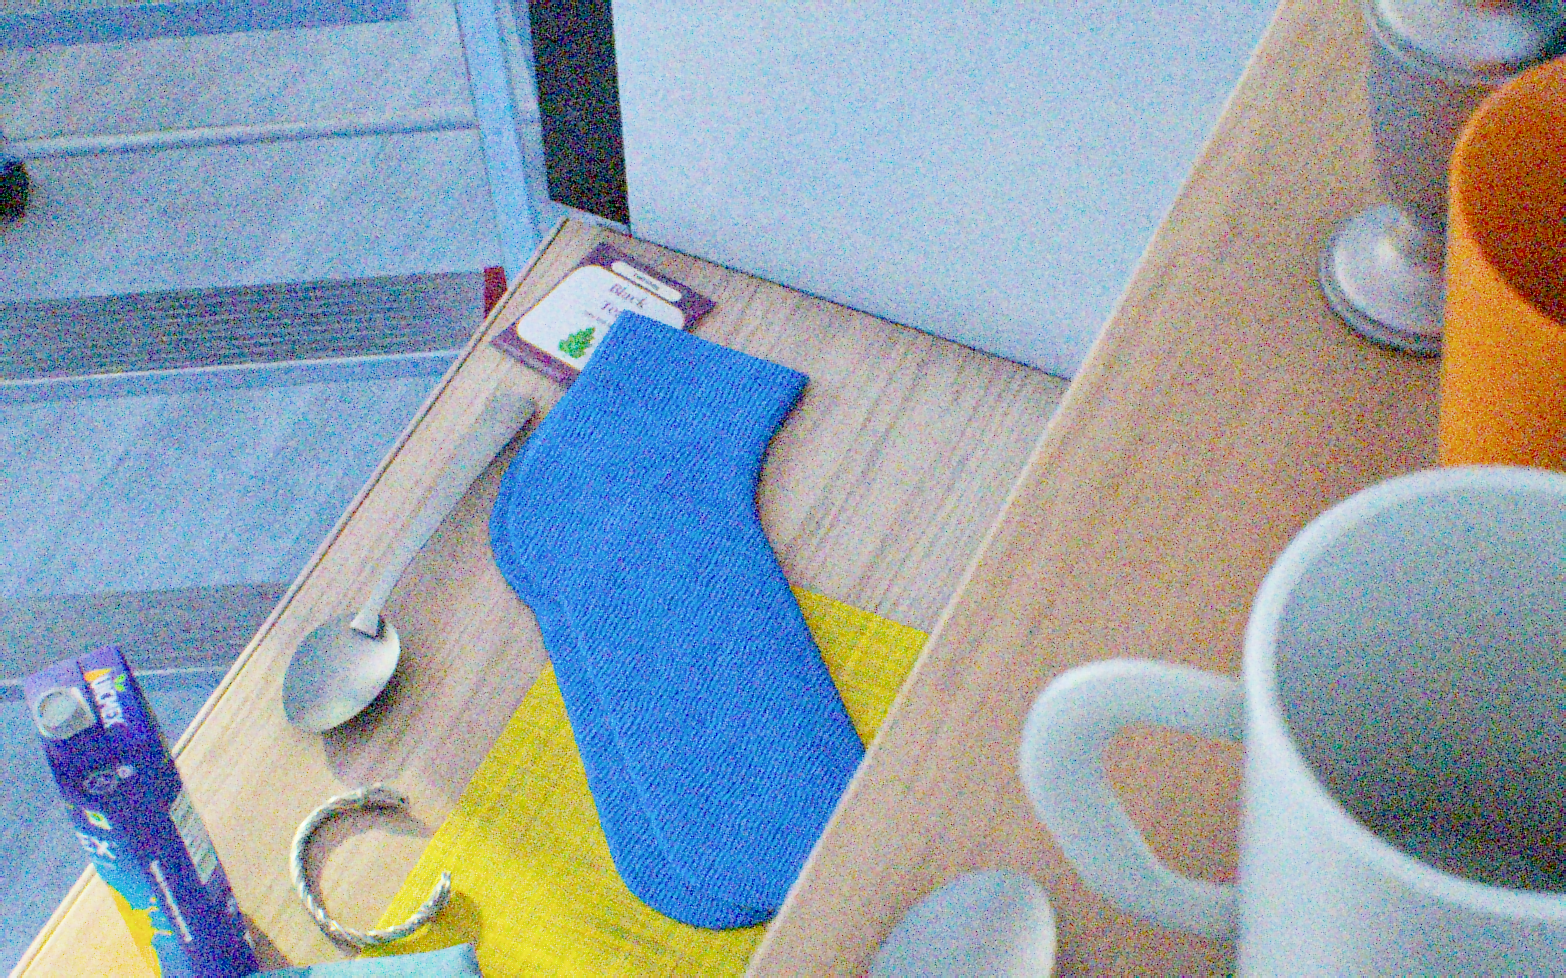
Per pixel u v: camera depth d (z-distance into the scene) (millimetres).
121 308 2075
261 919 1120
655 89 1273
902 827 551
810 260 1308
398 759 1166
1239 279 639
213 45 2837
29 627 2198
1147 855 504
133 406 2540
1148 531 595
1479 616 497
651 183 1318
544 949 1106
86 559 2433
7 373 2036
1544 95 520
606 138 1310
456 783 1158
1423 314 621
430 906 1109
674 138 1290
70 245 2668
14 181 2654
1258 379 620
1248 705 453
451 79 2796
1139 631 579
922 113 1211
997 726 565
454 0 1916
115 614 2205
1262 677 450
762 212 1299
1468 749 522
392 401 2537
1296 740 500
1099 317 1251
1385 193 612
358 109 2773
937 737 564
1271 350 625
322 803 1153
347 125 2623
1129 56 1139
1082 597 584
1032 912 531
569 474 1250
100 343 2053
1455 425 525
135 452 2507
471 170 2716
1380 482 601
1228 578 587
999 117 1194
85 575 2422
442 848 1136
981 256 1257
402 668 1194
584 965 1101
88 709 984
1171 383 620
